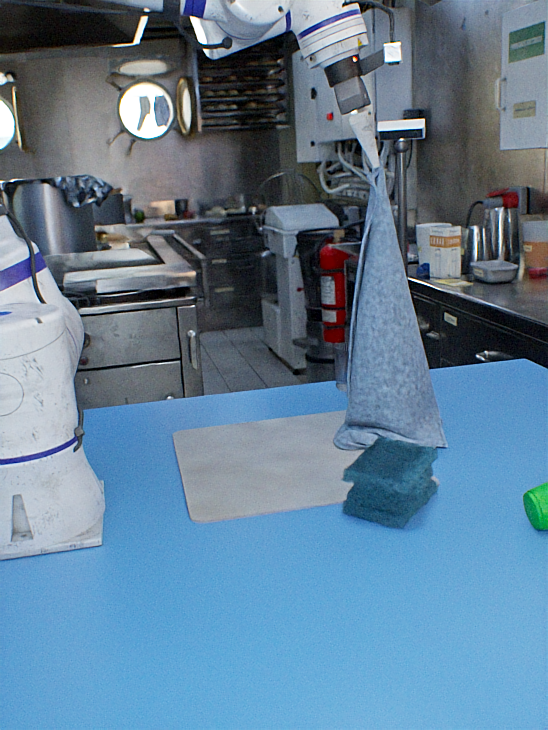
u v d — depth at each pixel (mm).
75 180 3204
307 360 4216
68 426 968
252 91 6139
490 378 1548
